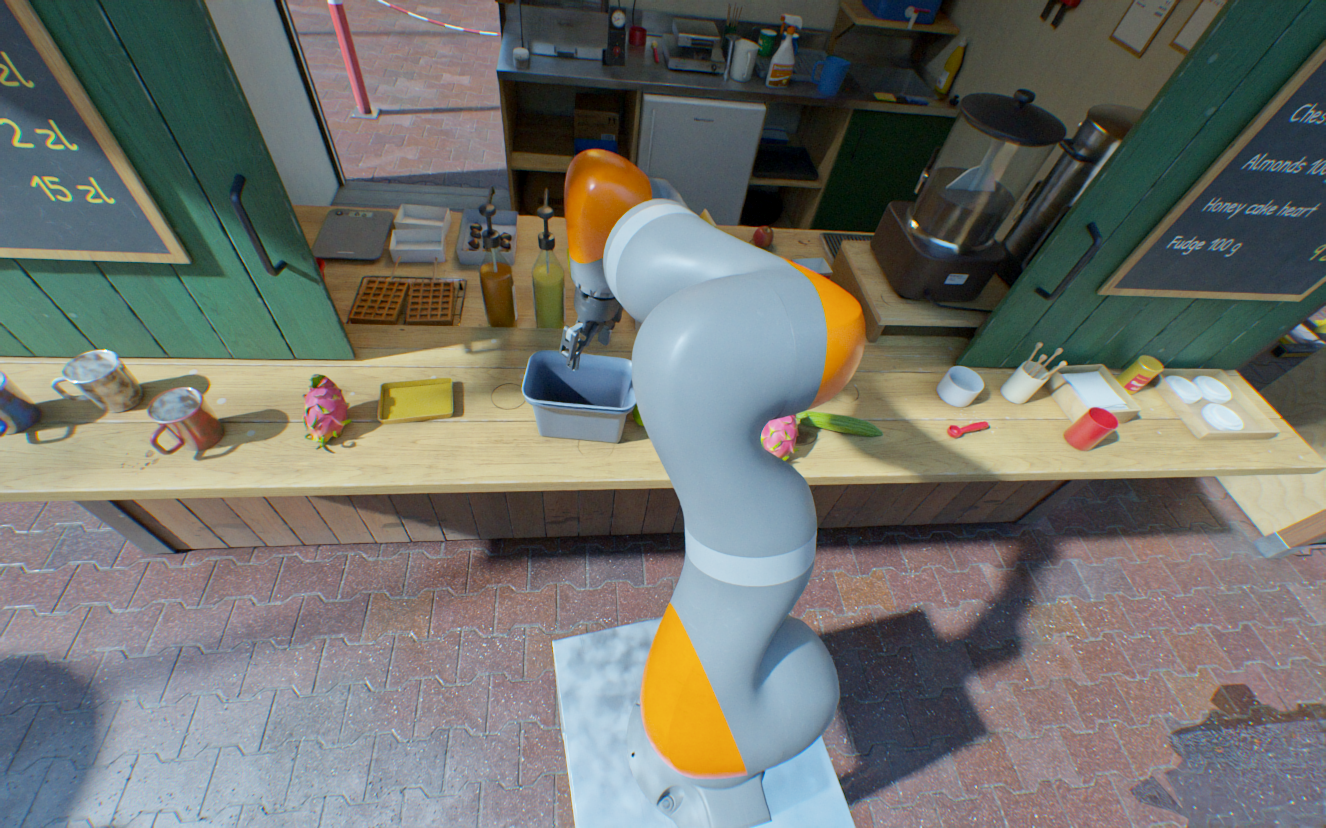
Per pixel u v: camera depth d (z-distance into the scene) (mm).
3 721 1523
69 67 739
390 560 1916
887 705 1811
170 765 1506
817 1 2723
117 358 1027
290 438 1072
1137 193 1055
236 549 1880
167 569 1815
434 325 1332
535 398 1087
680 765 615
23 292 998
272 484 1010
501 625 1827
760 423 485
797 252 1739
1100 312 1300
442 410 1148
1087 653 1998
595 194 722
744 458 490
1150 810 1712
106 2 695
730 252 566
